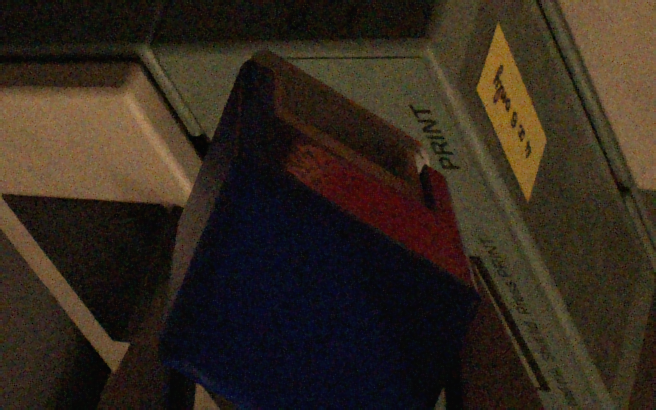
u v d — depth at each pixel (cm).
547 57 58.5
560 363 61.8
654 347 72.5
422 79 53.2
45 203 67.2
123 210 64.7
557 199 59.0
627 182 64.4
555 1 59.2
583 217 60.7
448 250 22.3
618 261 63.3
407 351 21.4
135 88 59.0
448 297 21.3
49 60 62.7
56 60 62.5
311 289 21.4
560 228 59.2
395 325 21.4
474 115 54.1
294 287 21.4
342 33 54.3
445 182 25.4
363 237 21.3
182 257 23.2
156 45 59.2
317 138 24.5
